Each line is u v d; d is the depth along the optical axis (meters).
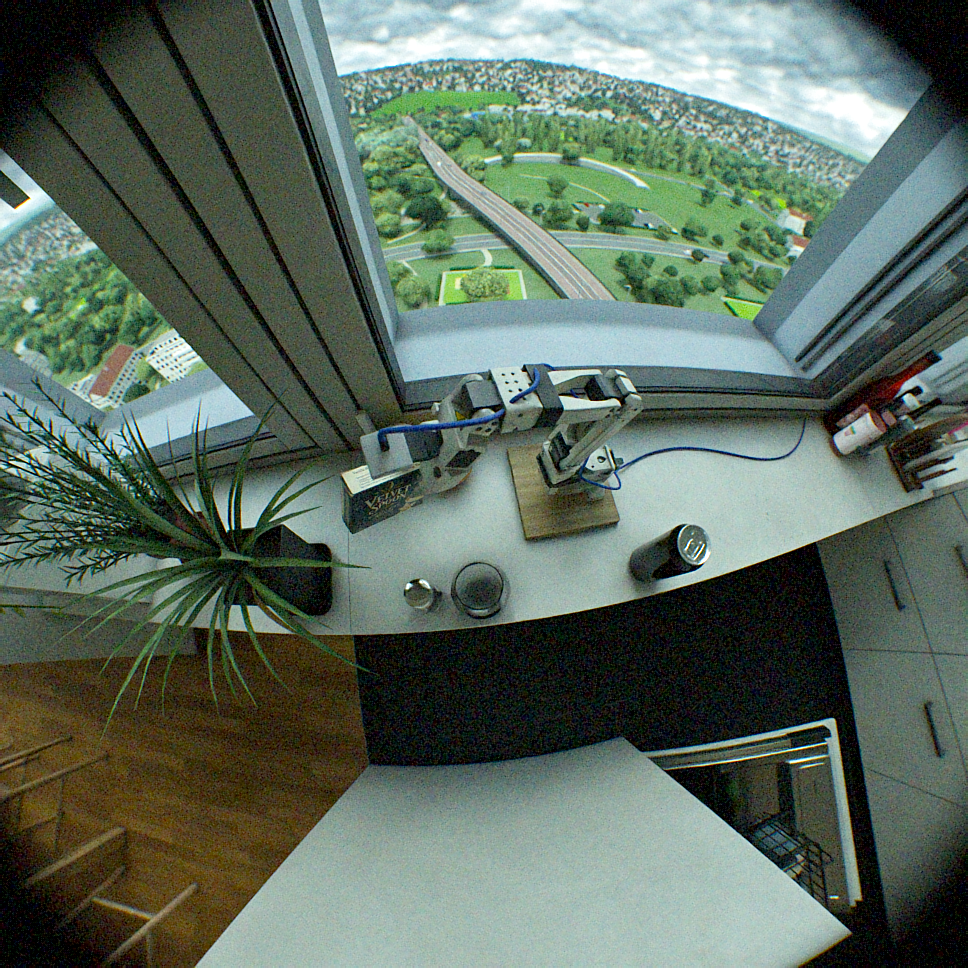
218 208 0.153
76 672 0.887
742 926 0.166
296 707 0.957
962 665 0.398
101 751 0.749
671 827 0.386
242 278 0.222
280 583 0.341
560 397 0.279
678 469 0.553
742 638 1.013
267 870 0.648
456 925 0.251
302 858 0.367
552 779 0.715
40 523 0.248
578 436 0.387
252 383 0.364
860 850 0.534
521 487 0.528
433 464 0.307
